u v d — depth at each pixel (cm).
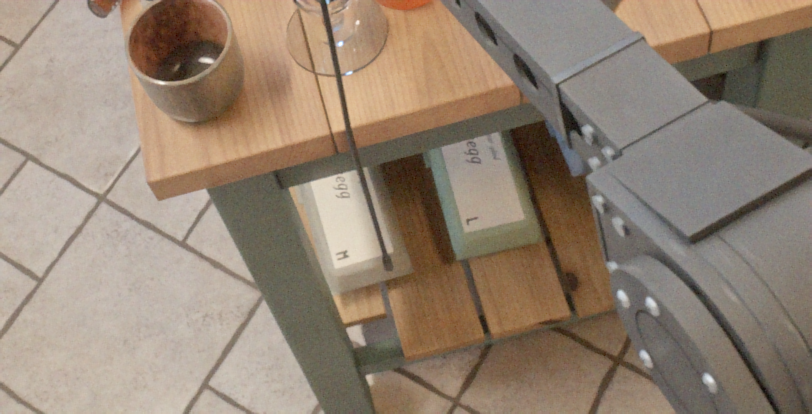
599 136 39.9
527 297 153.4
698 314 32.4
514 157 157.4
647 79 40.3
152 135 101.7
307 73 102.0
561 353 170.6
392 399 171.7
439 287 156.3
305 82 101.6
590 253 154.9
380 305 156.6
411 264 154.9
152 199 196.5
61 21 219.9
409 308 155.6
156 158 100.4
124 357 182.9
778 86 113.6
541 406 167.3
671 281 33.3
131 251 192.2
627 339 170.2
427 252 159.2
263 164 100.4
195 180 100.4
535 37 43.1
